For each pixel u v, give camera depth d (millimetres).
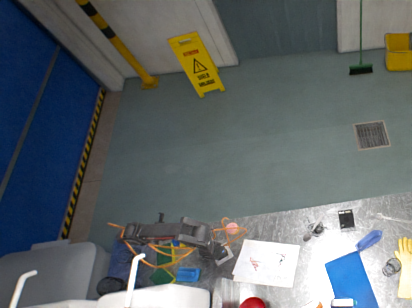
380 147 2600
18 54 2066
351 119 2741
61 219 2214
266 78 2981
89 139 2583
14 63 2028
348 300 986
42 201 2087
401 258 1304
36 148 2102
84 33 2513
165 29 2597
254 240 1358
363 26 2897
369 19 2837
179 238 906
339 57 3113
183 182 2452
